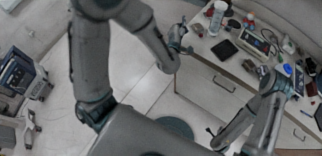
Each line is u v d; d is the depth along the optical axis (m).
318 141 0.299
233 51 0.536
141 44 1.770
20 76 0.946
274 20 0.597
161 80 1.492
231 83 0.583
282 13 0.531
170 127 1.111
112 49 1.772
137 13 0.212
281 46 0.552
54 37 1.950
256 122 0.249
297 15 0.454
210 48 0.568
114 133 0.203
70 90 1.500
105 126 0.210
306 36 0.474
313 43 0.453
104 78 0.232
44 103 1.416
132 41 1.812
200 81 0.790
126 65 1.621
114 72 1.585
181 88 1.138
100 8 0.141
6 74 0.742
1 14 0.730
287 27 0.553
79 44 0.164
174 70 0.447
